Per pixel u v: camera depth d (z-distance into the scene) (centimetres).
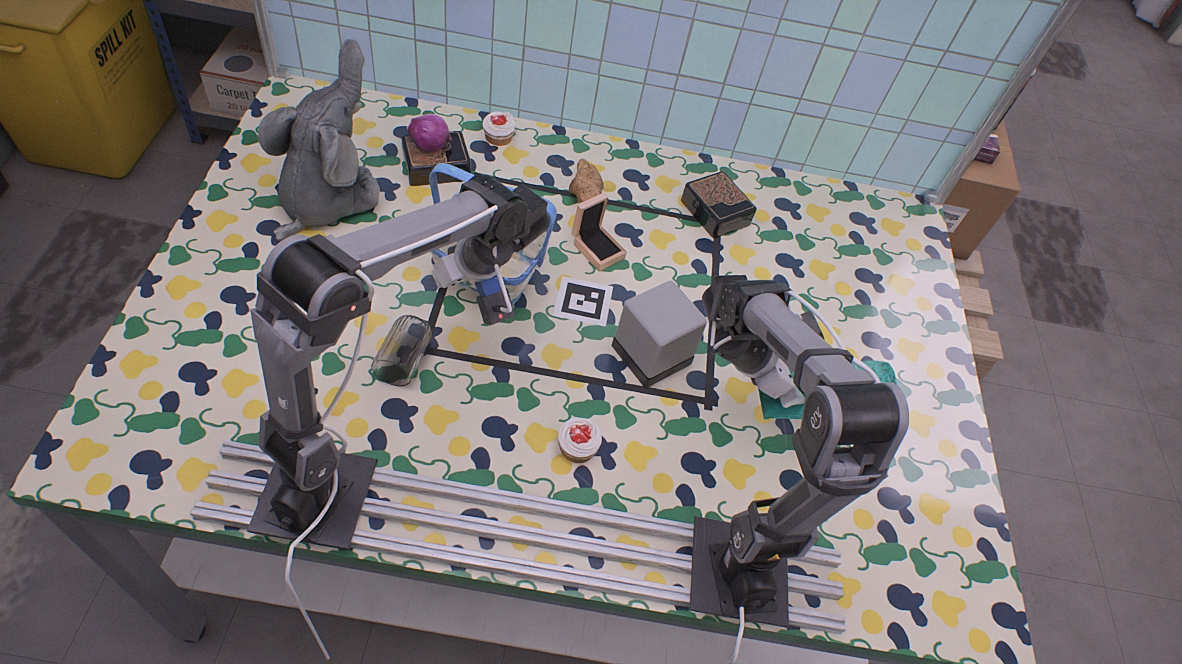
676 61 149.9
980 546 120.1
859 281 150.0
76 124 223.2
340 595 153.8
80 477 108.6
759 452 124.9
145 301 126.9
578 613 157.6
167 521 106.6
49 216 228.9
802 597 111.8
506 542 111.0
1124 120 331.4
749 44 145.0
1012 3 132.6
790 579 111.3
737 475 122.0
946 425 132.7
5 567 171.1
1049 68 348.1
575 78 155.9
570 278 141.2
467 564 106.7
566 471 118.7
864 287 149.3
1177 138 328.6
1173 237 289.6
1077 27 373.4
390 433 118.6
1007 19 134.9
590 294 139.6
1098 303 263.8
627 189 156.8
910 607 112.9
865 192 165.7
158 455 111.9
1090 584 202.1
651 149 165.0
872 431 75.7
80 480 108.4
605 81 155.5
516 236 103.3
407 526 110.5
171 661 164.4
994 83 144.7
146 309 126.0
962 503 124.2
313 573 155.6
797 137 160.0
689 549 113.8
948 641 110.7
